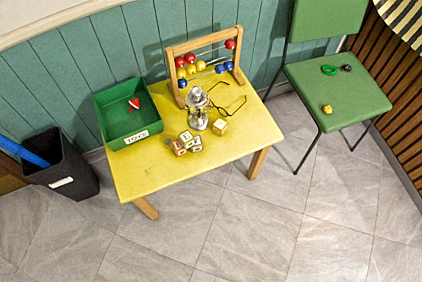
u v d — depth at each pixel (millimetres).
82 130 1203
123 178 908
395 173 1445
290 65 1191
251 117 1032
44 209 1328
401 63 1135
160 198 1381
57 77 884
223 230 1305
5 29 641
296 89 1162
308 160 1490
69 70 886
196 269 1211
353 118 1056
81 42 814
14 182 1293
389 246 1235
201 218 1334
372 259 1208
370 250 1232
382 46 1211
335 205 1360
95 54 884
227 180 1433
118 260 1220
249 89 1098
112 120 1018
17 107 895
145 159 944
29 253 1203
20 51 720
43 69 824
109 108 1045
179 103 1039
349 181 1426
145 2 797
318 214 1339
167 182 904
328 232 1291
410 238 1249
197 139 933
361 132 1584
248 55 1257
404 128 1259
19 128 988
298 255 1239
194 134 994
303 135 1569
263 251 1253
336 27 1087
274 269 1208
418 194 1300
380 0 996
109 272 1188
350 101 1098
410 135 1231
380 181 1423
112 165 931
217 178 1438
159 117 965
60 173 1016
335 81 1152
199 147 934
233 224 1319
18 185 1335
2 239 1227
